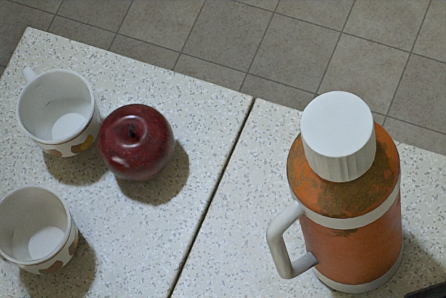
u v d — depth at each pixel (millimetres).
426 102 2069
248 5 2171
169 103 1264
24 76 1239
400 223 1094
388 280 1170
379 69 2100
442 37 2117
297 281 1176
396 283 1168
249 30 2150
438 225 1189
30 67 1224
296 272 1099
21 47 1305
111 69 1285
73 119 1258
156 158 1179
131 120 1185
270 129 1243
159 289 1183
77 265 1199
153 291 1182
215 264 1189
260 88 2102
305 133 919
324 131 918
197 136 1246
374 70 2100
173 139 1200
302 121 923
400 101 2073
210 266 1189
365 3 2155
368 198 968
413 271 1171
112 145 1176
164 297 1179
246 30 2150
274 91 2098
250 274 1182
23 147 1256
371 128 916
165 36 2158
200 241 1200
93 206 1223
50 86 1231
